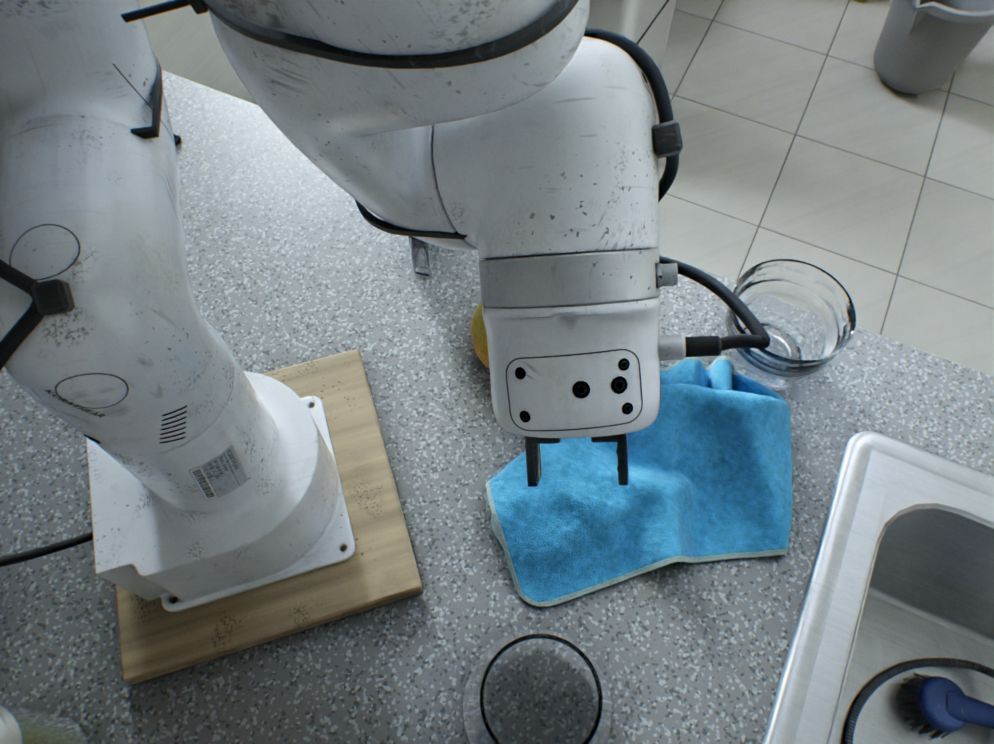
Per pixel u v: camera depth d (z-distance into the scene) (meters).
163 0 1.425
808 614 0.524
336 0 0.203
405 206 0.316
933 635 0.688
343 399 0.584
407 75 0.227
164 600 0.507
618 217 0.296
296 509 0.468
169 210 0.345
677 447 0.562
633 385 0.318
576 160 0.287
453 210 0.319
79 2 0.311
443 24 0.210
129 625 0.504
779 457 0.558
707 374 0.611
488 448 0.583
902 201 1.887
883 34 1.980
